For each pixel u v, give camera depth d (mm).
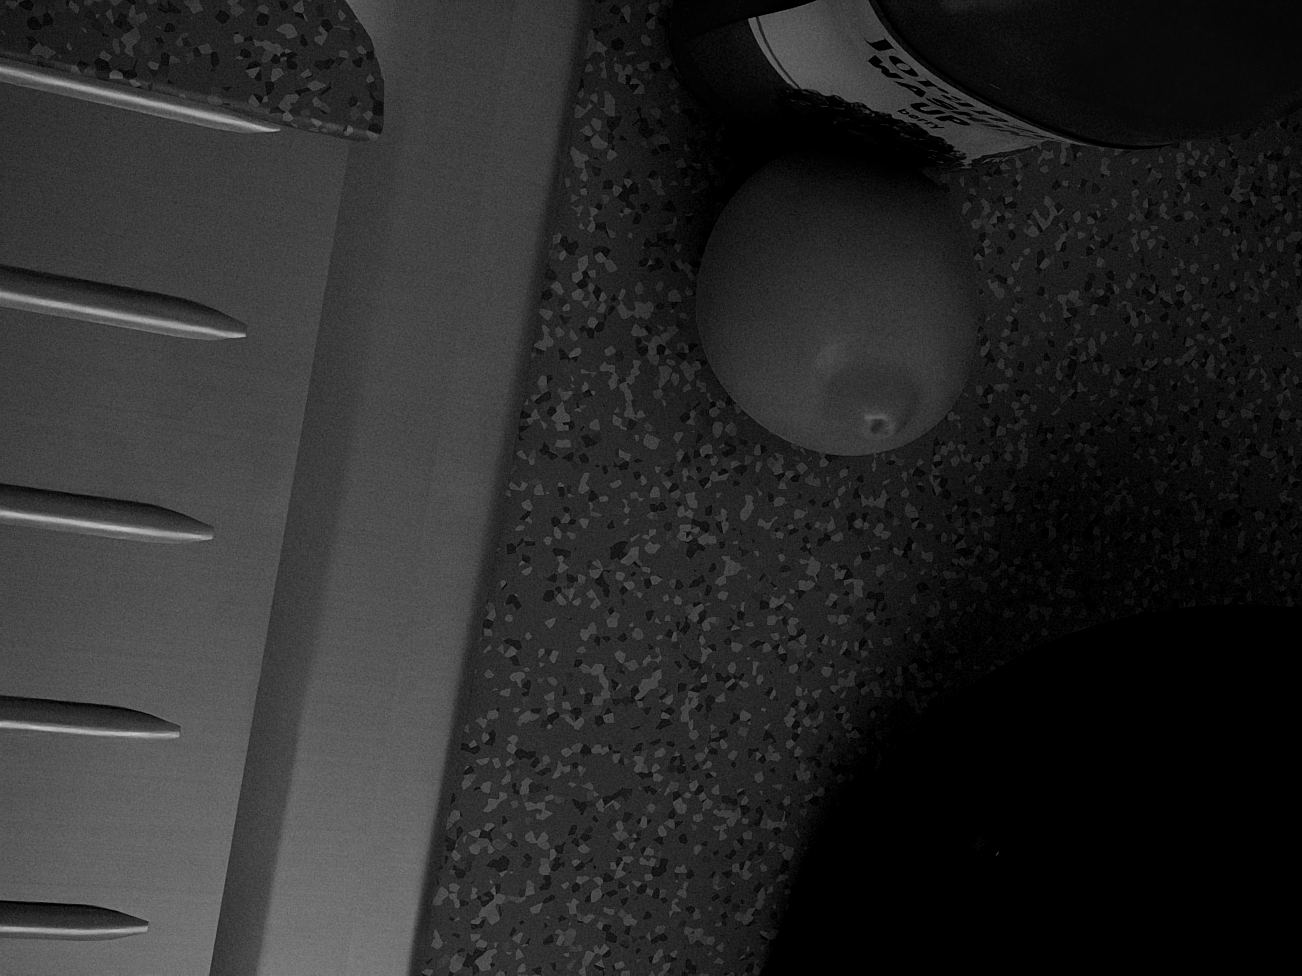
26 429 330
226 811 354
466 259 350
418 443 352
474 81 346
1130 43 238
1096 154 404
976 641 411
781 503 387
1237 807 307
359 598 352
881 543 398
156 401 338
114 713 342
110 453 336
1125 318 414
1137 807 324
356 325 345
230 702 352
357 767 357
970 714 360
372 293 344
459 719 363
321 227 345
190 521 343
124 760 345
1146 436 421
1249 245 424
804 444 336
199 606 347
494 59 347
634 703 380
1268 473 436
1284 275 429
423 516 355
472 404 353
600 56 357
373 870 361
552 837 378
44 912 342
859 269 314
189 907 354
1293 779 299
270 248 342
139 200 332
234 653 351
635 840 385
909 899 365
